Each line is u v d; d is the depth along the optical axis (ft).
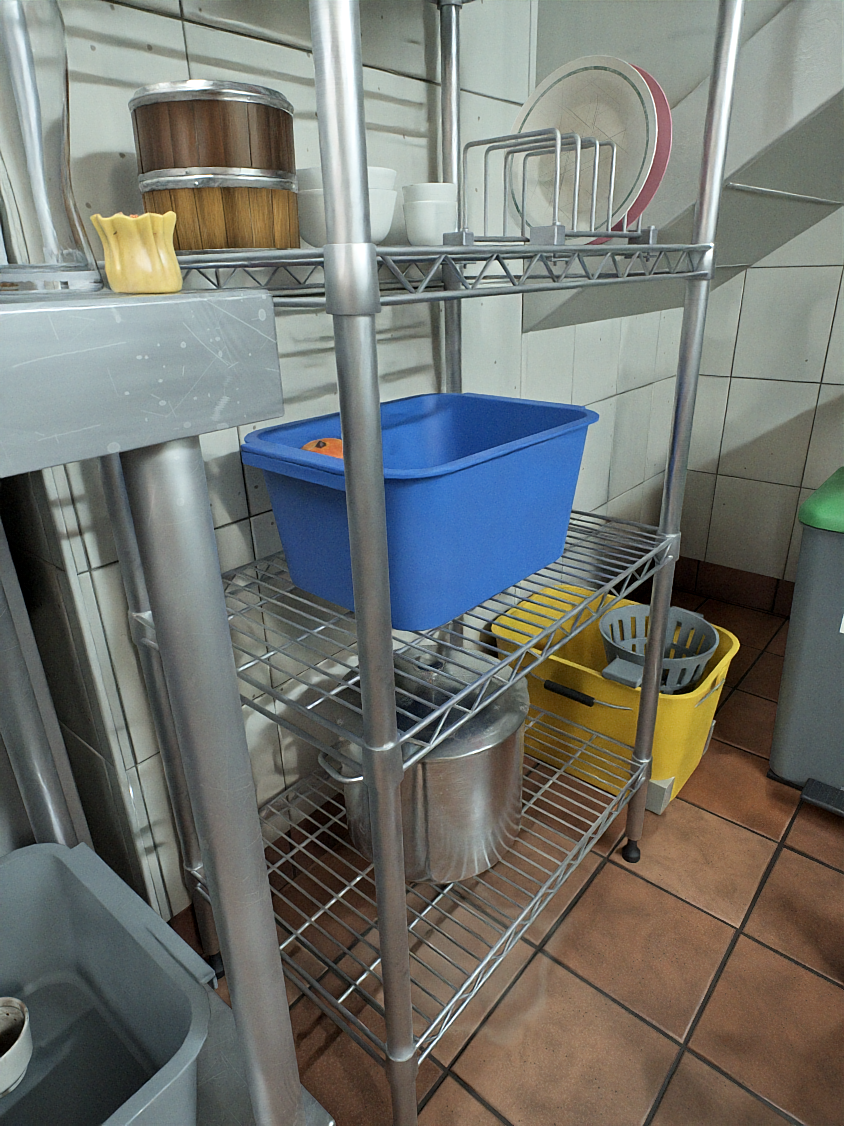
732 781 4.153
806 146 3.198
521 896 3.443
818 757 3.894
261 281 2.599
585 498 5.099
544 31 3.441
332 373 2.969
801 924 3.258
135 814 2.714
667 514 2.874
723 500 6.042
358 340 1.304
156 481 1.064
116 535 2.268
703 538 6.268
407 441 2.962
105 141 2.082
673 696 3.542
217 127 1.720
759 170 3.205
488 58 3.245
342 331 1.302
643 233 2.513
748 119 2.944
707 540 6.259
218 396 1.042
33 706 2.266
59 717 2.945
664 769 3.813
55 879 2.215
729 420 5.799
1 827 2.532
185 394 1.000
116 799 2.781
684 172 3.166
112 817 2.897
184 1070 1.593
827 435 5.361
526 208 2.554
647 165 2.240
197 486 1.107
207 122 1.712
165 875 2.915
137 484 1.071
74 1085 1.992
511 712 2.656
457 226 3.130
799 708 3.866
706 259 2.477
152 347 0.946
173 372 0.978
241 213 1.806
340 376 1.344
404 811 2.586
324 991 2.344
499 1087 2.651
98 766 2.799
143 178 1.815
